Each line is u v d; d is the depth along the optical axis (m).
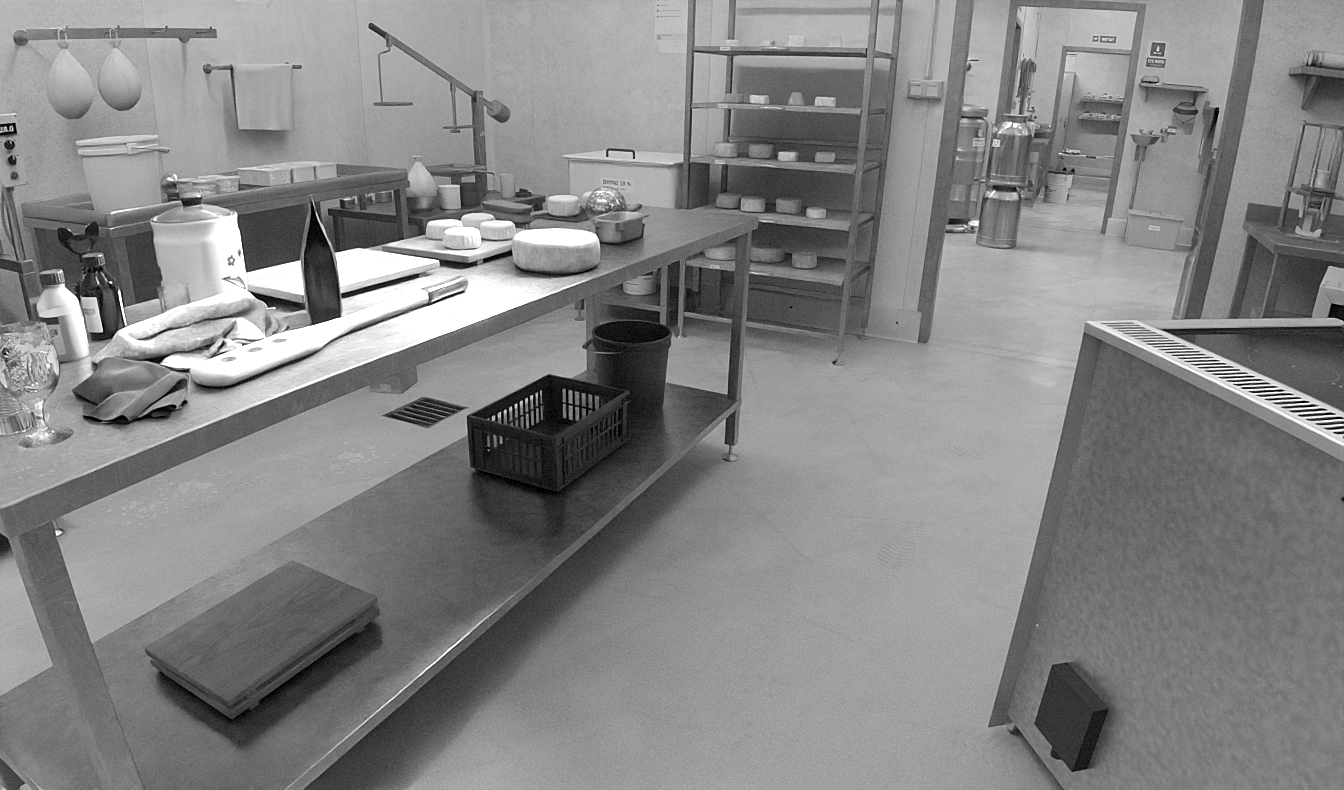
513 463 2.173
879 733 1.667
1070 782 1.444
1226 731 1.080
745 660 1.882
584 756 1.598
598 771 1.562
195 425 0.959
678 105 4.480
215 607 1.535
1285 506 0.987
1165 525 1.210
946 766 1.579
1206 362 1.134
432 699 1.736
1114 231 7.861
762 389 3.566
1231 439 1.077
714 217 2.550
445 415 3.368
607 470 2.267
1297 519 0.968
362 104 4.169
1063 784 1.465
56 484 0.808
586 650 1.904
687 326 4.471
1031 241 7.334
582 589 2.133
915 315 4.225
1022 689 1.605
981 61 7.949
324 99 3.945
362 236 4.356
